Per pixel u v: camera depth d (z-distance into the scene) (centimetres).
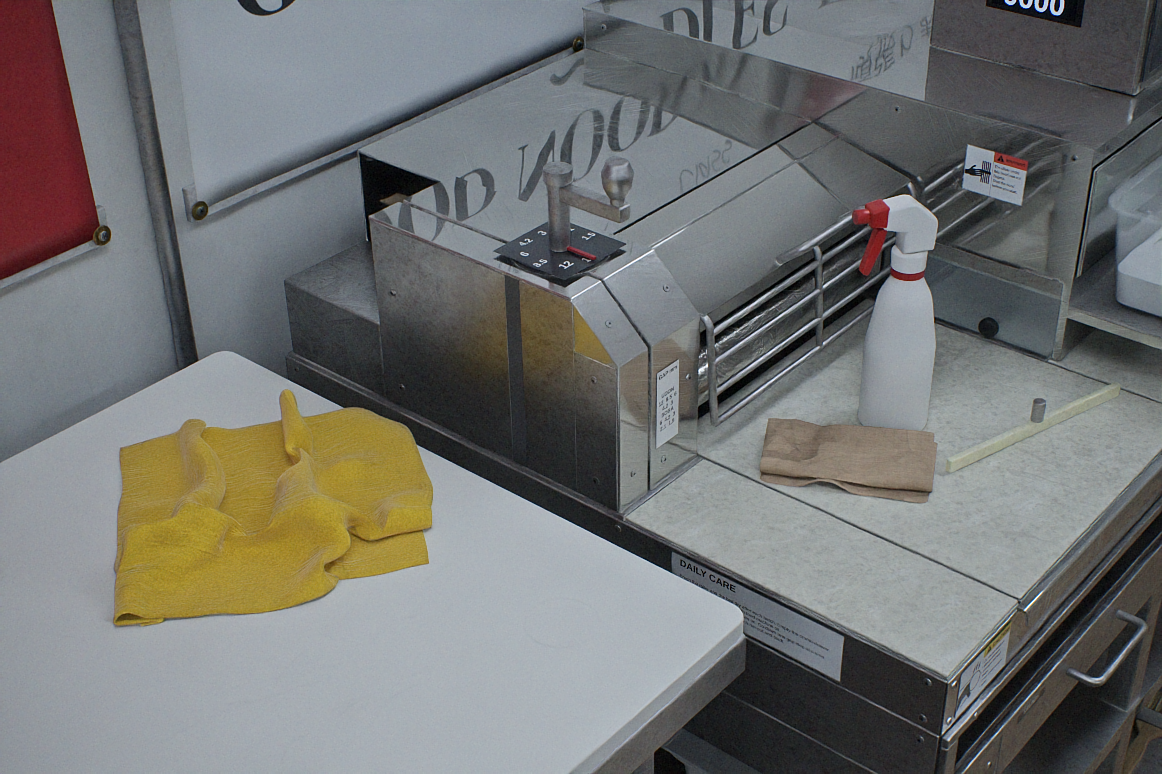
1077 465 169.9
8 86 159.4
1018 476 168.4
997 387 182.8
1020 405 179.6
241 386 174.4
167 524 145.8
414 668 136.6
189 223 184.4
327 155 195.8
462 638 139.7
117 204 175.8
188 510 146.9
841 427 173.2
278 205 194.0
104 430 167.7
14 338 171.5
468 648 138.6
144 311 183.8
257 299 196.6
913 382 170.9
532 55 218.5
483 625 141.0
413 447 163.7
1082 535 160.6
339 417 168.4
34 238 167.6
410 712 132.2
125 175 175.3
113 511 155.9
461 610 142.8
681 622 140.9
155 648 139.2
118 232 177.2
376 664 137.1
